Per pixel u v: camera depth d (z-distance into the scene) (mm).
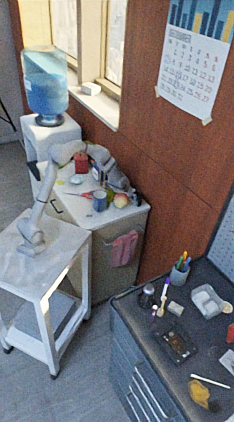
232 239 1165
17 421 1481
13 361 1701
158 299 1094
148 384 1016
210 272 1207
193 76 1084
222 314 1065
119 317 1075
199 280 1172
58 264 1204
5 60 3072
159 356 937
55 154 1057
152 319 971
